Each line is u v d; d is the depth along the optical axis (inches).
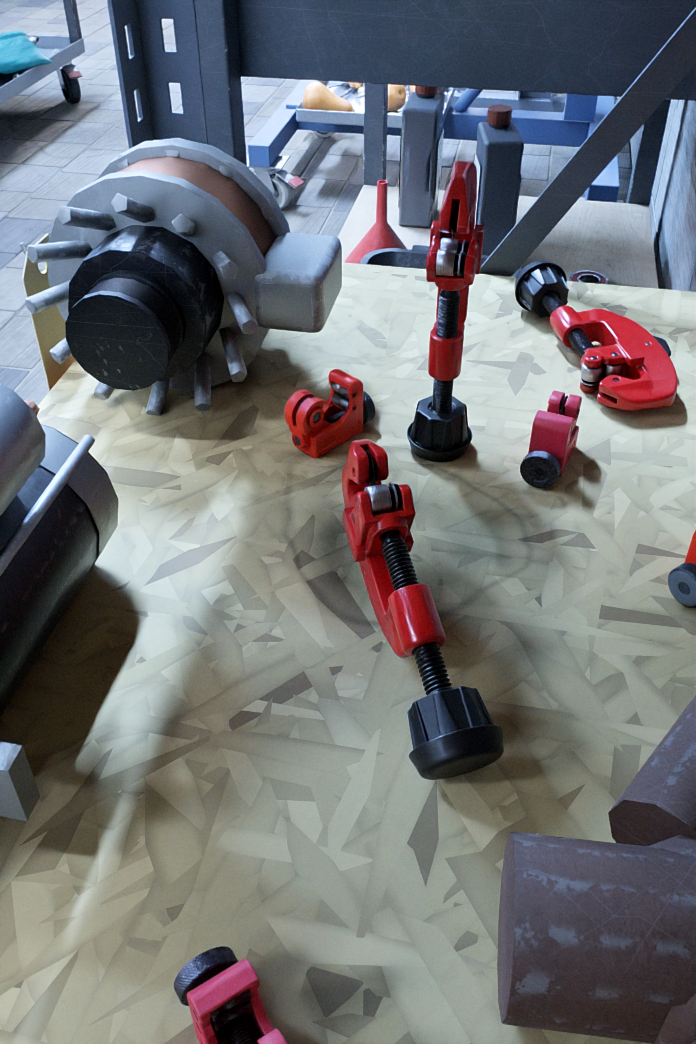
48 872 12.93
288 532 18.41
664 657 15.89
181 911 12.49
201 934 12.25
